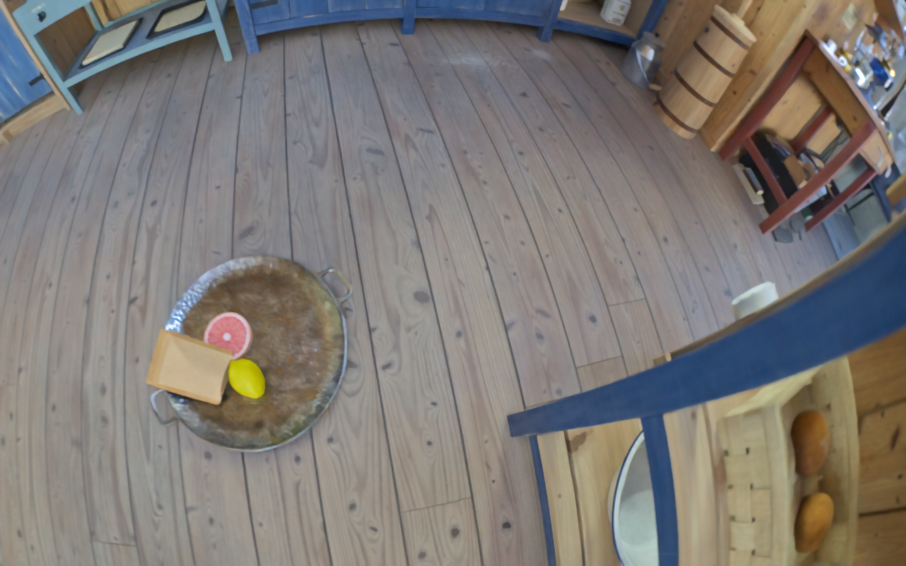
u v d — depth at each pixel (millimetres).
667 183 894
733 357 178
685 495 226
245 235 824
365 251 803
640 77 1045
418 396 696
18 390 693
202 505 623
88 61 943
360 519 619
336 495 635
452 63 1058
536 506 614
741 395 248
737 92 730
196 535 601
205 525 610
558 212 840
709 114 921
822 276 245
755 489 176
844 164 364
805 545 145
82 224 862
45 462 634
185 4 1052
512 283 773
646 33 901
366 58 1067
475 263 790
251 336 731
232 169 897
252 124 957
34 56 786
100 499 615
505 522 607
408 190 859
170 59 1144
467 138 923
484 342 730
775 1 327
